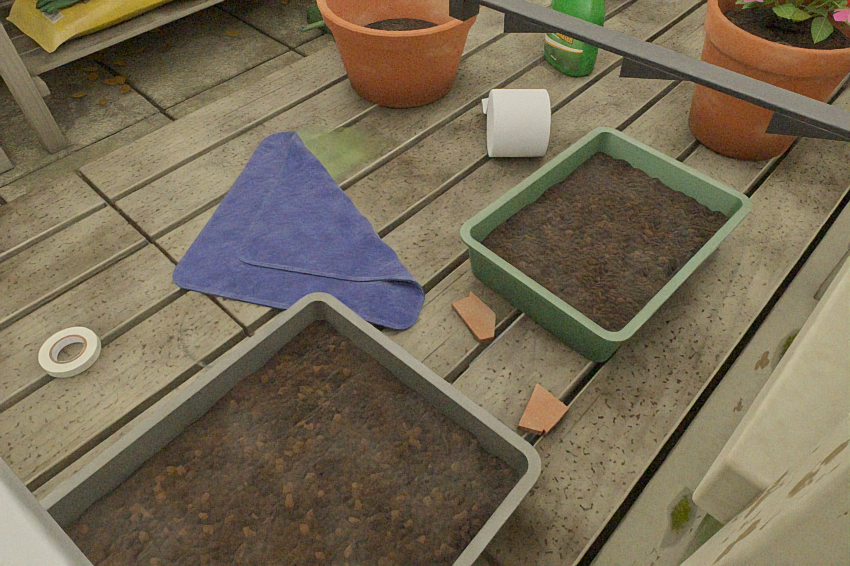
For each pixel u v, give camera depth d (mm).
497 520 382
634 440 479
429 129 746
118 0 1991
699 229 583
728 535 216
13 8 2032
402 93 747
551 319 525
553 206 602
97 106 2151
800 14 609
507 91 670
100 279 584
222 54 2383
